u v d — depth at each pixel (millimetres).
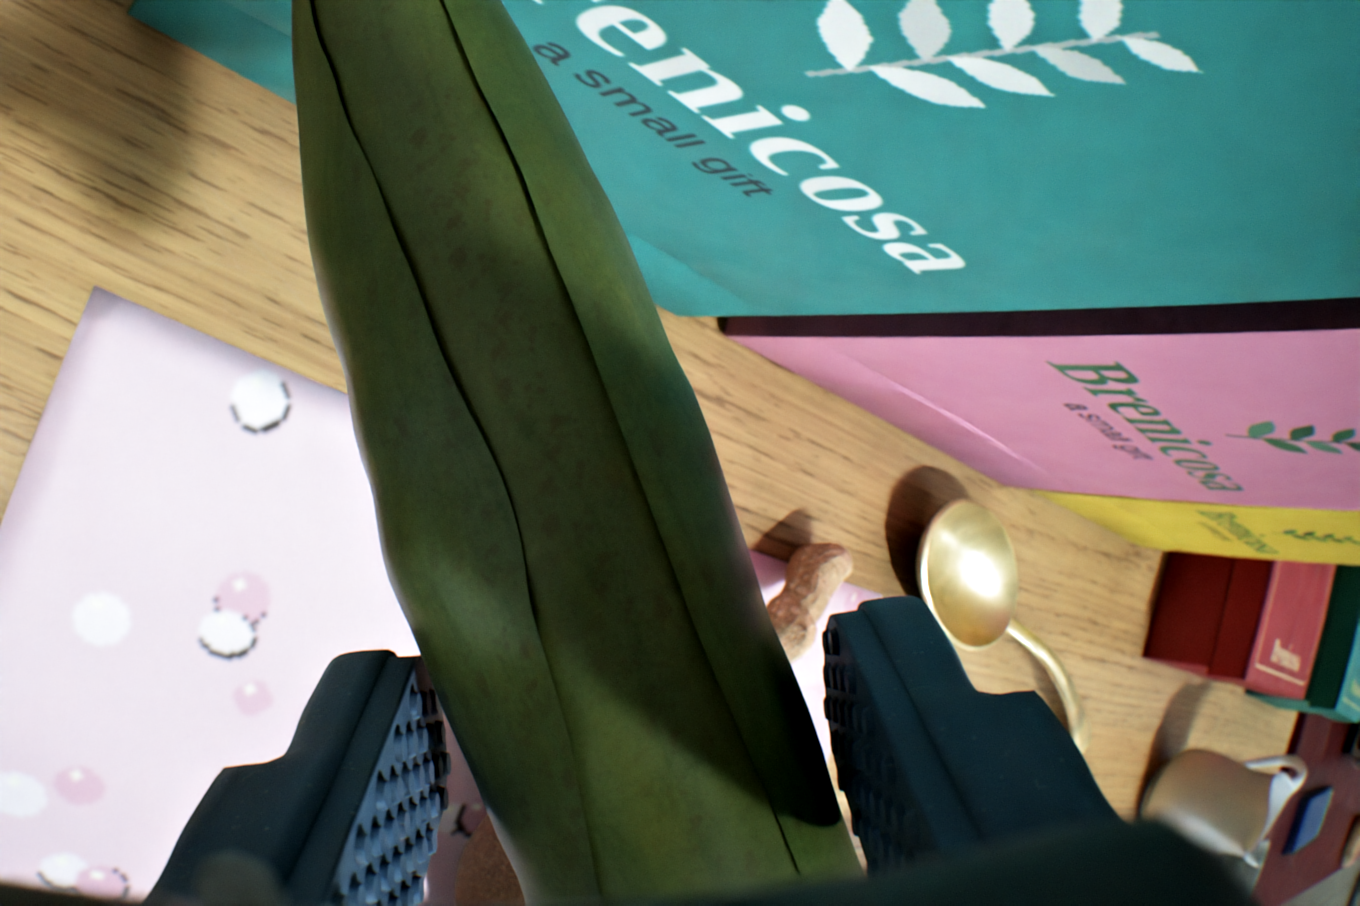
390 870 81
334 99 111
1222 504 337
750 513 338
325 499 266
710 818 83
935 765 71
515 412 95
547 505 93
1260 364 198
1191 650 465
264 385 260
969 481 401
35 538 229
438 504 97
